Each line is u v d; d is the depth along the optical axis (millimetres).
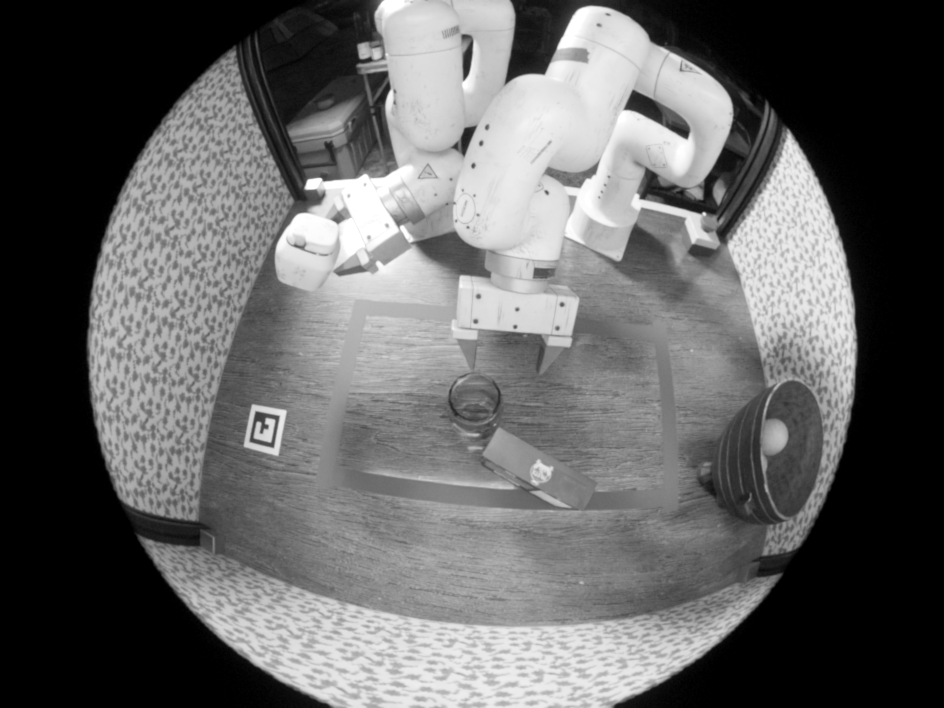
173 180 322
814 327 361
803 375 391
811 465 281
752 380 518
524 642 317
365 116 1784
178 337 413
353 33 4291
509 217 269
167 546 268
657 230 665
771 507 247
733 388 513
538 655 274
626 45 176
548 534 435
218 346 525
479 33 290
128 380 290
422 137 325
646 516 436
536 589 400
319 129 1506
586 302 587
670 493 447
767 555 343
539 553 424
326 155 1706
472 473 474
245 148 485
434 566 418
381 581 406
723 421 490
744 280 598
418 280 609
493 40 303
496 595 399
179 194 350
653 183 1589
